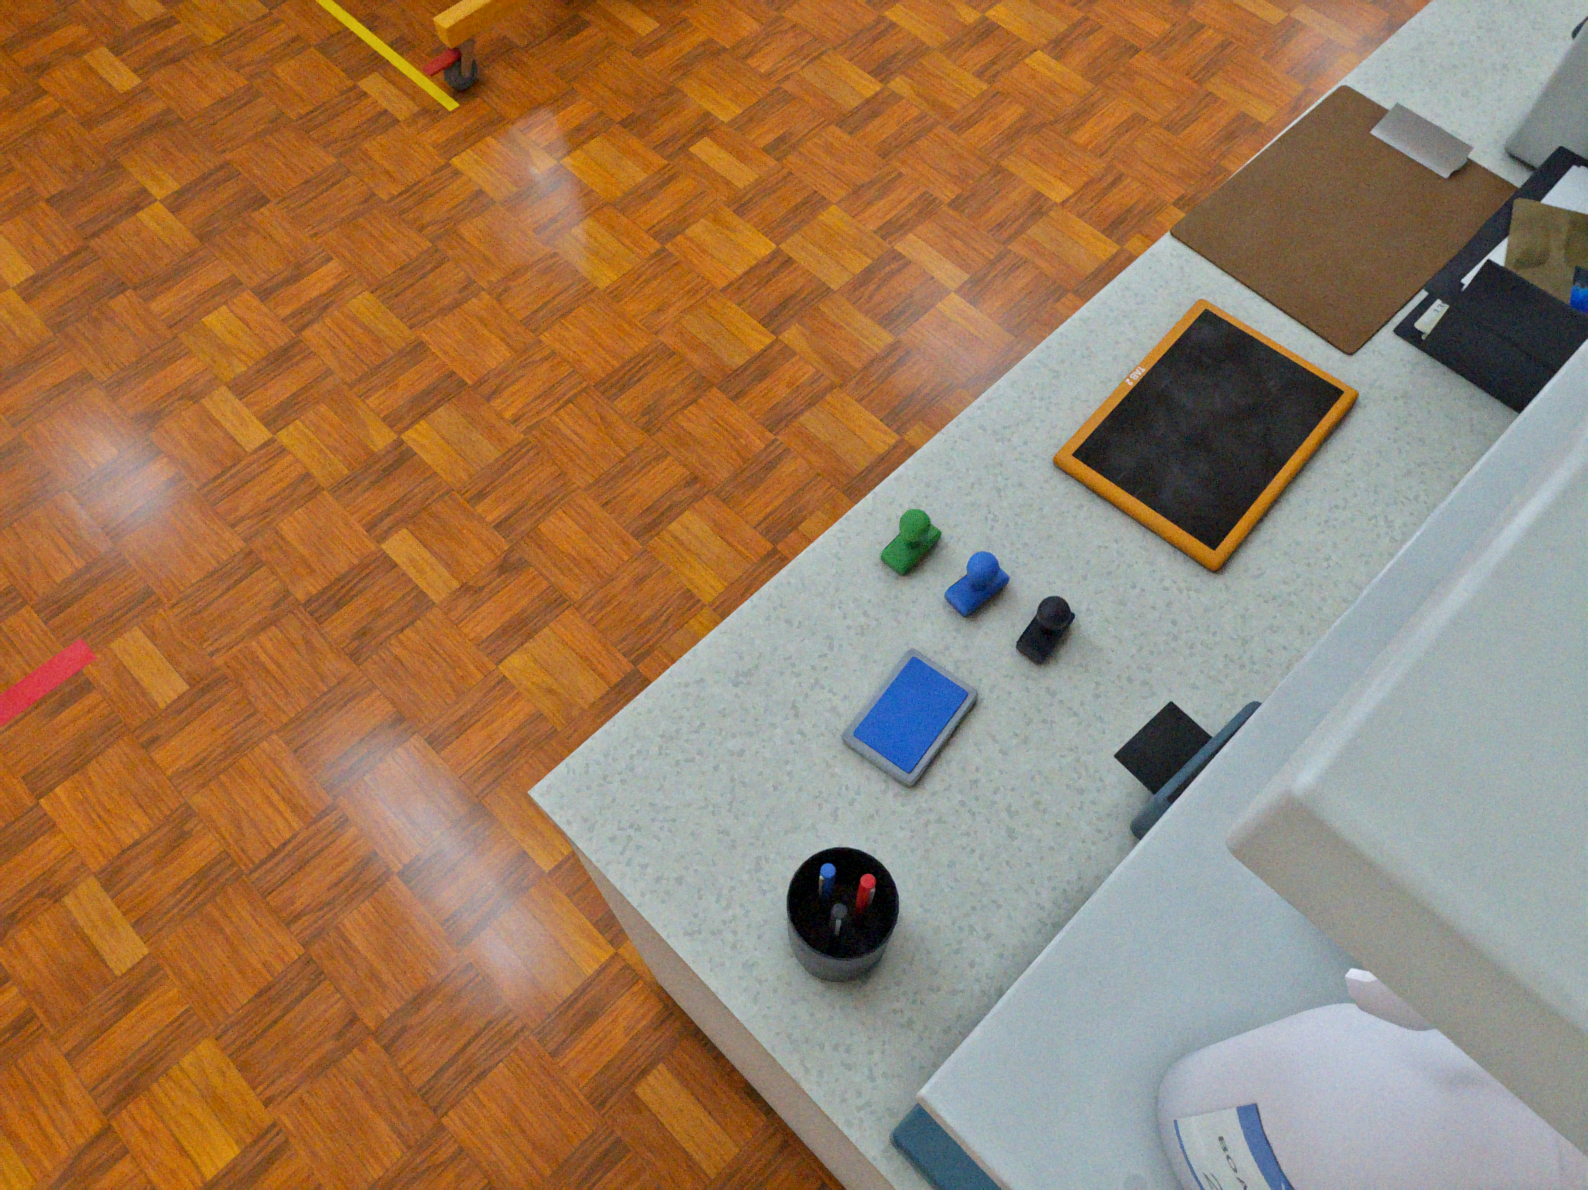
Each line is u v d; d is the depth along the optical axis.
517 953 1.660
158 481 2.004
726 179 2.318
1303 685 0.504
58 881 1.704
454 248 2.237
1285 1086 0.317
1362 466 1.123
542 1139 1.555
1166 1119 0.414
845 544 1.084
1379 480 1.116
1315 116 1.325
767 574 1.929
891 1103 0.874
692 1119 1.566
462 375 2.105
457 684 1.841
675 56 2.472
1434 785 0.110
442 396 2.085
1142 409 1.135
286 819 1.745
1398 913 0.110
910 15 2.530
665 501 1.990
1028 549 1.082
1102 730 1.004
